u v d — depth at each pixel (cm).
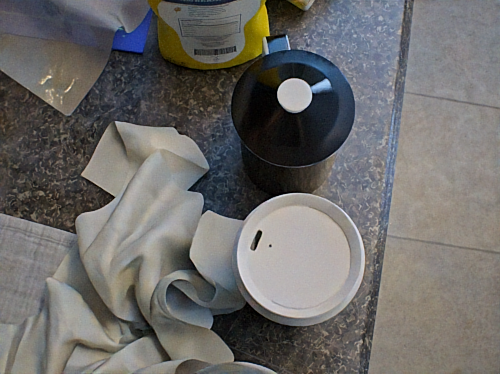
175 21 62.7
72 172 69.3
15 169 69.4
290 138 56.8
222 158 69.5
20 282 66.9
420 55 170.0
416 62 169.6
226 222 62.3
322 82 57.8
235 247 54.8
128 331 63.6
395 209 161.8
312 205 55.2
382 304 157.1
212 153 69.6
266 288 54.0
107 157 68.9
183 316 60.2
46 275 67.0
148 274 60.4
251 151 57.4
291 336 65.7
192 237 62.8
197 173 67.5
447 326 155.9
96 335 62.1
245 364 42.9
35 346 64.3
